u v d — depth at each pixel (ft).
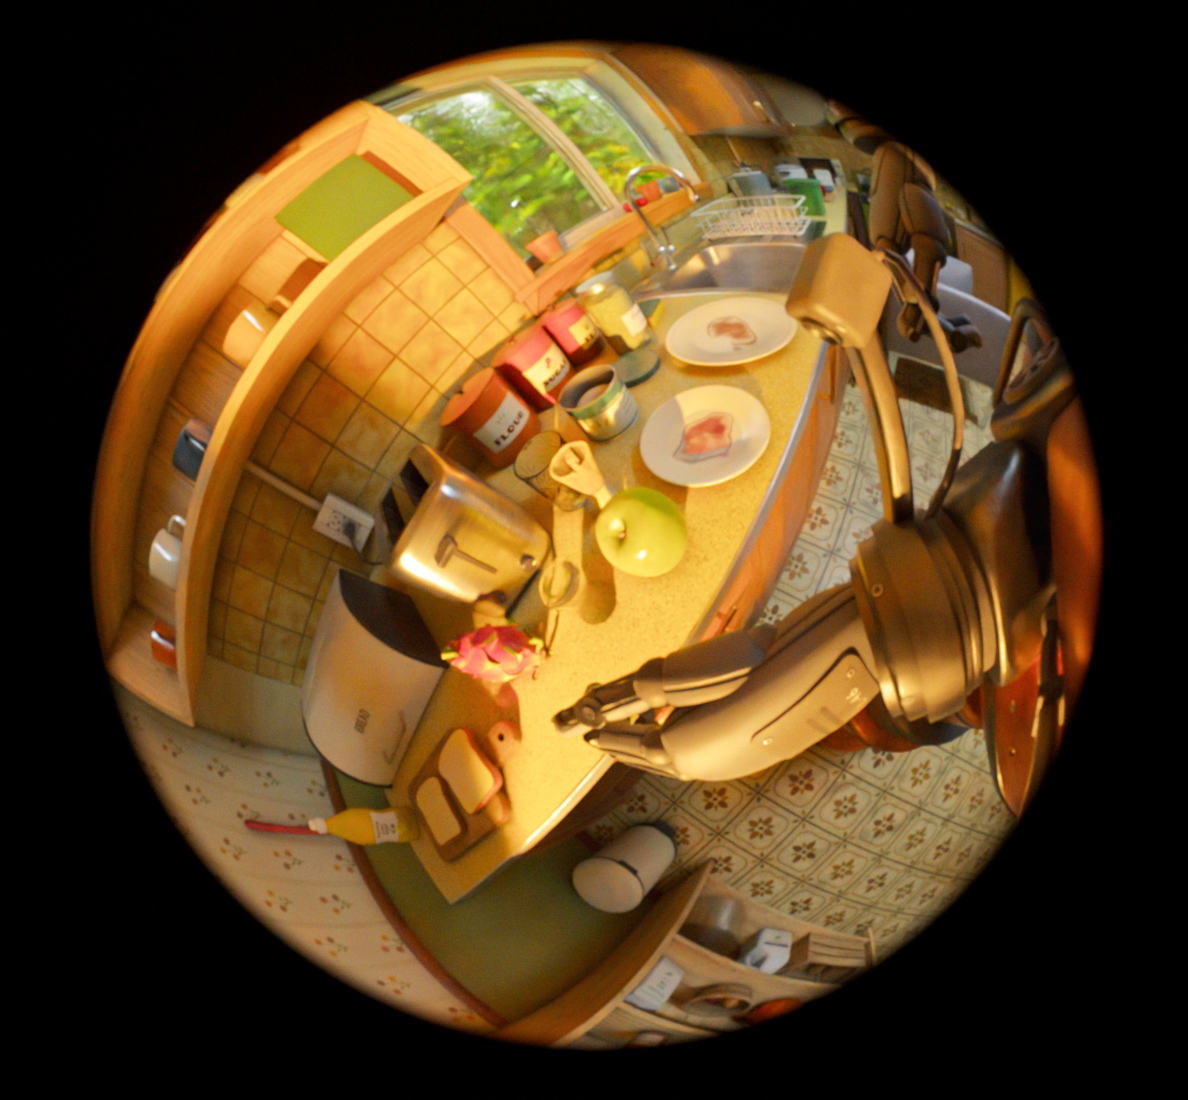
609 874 1.888
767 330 1.320
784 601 3.372
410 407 1.761
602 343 2.032
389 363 1.521
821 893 1.261
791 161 2.115
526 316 2.012
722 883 1.862
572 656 1.200
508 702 1.261
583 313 1.818
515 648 1.151
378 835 0.933
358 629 1.318
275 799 0.974
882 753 1.928
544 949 1.033
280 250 0.481
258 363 0.548
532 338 1.636
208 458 0.502
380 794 2.065
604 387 1.512
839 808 1.896
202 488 0.510
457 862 0.975
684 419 1.364
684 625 1.027
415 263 1.253
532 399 1.995
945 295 1.056
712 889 1.845
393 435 1.757
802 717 0.217
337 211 0.442
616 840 2.569
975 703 0.415
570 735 0.371
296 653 1.614
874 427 0.170
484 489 1.201
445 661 1.549
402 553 1.004
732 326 1.465
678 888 2.111
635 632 1.109
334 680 1.285
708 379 1.417
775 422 1.129
